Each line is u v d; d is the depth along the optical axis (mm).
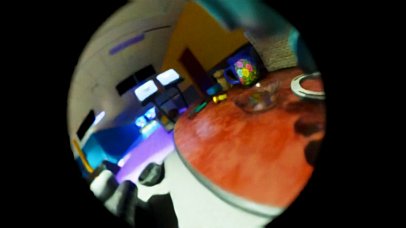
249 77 236
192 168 119
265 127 97
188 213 339
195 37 1943
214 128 190
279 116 89
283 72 172
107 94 2492
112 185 272
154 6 857
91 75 1016
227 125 168
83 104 1228
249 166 70
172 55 3223
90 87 1246
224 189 63
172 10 1170
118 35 897
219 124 192
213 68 2355
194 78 3451
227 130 154
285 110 86
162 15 1208
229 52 1677
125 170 1835
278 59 185
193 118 363
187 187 598
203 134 196
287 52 128
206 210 327
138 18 885
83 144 2062
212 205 350
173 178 789
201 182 88
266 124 99
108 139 4833
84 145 2153
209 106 375
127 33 1073
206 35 1700
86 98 1282
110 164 1884
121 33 918
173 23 1780
